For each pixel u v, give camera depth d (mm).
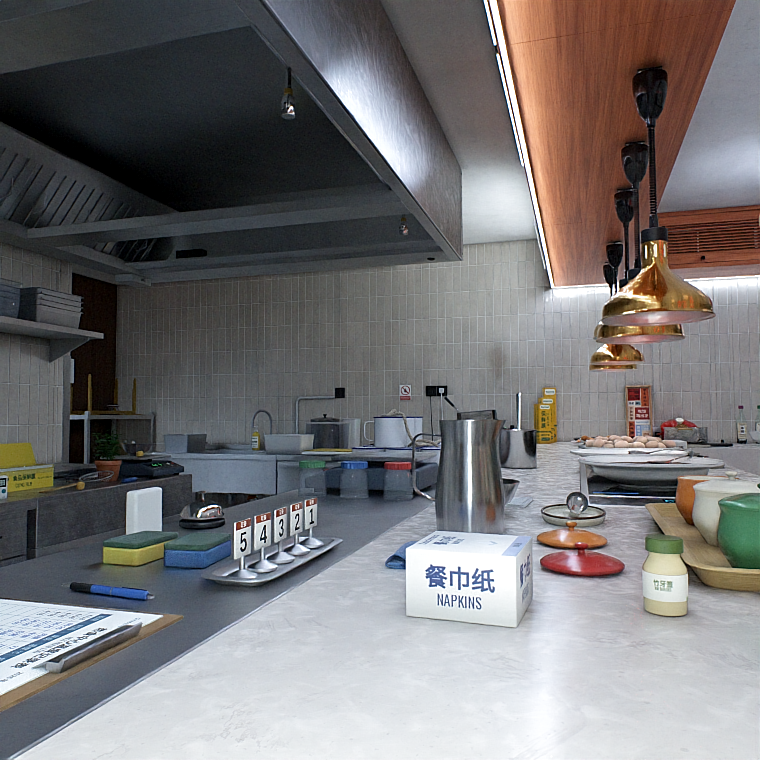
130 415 5873
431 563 685
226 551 978
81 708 475
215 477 5222
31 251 3497
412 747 418
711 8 1634
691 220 4556
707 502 1029
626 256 2928
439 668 549
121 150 3419
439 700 487
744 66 2671
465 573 672
